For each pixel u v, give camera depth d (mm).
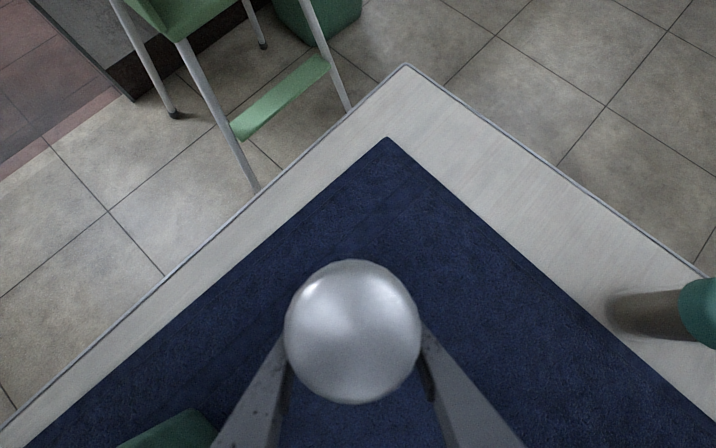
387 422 218
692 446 214
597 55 1230
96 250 992
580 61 1221
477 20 1284
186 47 604
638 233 264
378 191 271
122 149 1101
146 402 222
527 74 1202
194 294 249
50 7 827
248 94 1172
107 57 1002
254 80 1191
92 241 1000
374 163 279
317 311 90
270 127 1129
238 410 84
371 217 264
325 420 219
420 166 278
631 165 1085
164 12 560
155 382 226
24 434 219
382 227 261
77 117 1140
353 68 1209
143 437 162
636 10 1302
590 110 1153
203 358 231
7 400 864
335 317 89
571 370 228
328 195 270
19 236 1005
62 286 958
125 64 1055
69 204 1038
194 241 1001
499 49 1238
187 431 188
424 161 284
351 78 1195
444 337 235
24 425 221
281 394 90
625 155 1097
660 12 1299
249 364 229
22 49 1235
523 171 282
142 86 1146
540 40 1253
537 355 232
